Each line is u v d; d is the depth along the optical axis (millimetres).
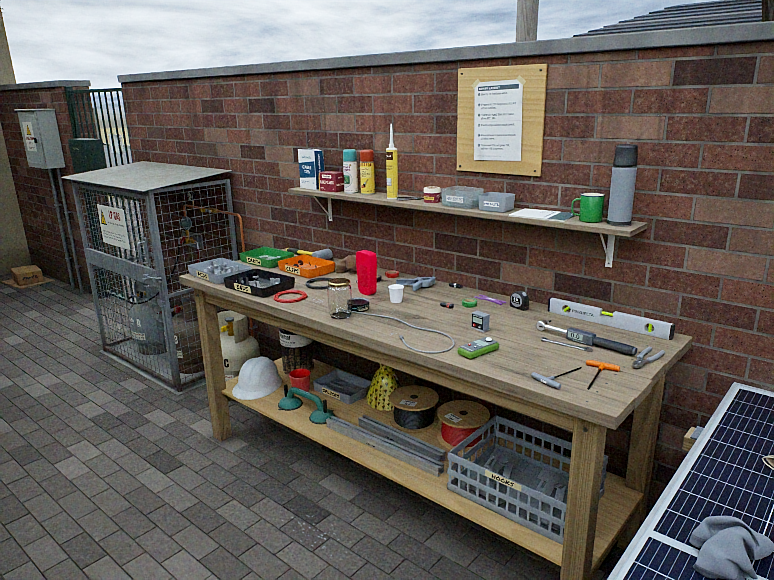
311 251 3240
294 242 3316
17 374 3854
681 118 1885
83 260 5351
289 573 2191
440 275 2691
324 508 2535
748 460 1477
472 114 2360
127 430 3168
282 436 3079
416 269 2776
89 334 4490
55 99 4877
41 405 3450
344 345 2227
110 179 3540
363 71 2682
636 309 2138
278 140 3185
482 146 2363
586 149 2109
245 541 2354
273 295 2505
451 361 1848
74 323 4723
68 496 2647
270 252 3118
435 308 2310
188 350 3713
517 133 2250
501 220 2217
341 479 2722
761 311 1876
